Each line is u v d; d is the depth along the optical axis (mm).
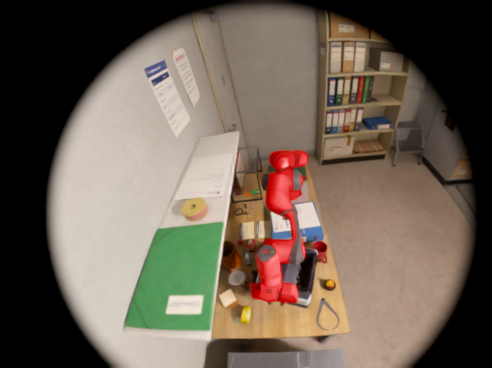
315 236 1150
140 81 582
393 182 2434
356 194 2395
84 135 378
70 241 335
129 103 534
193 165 876
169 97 771
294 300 753
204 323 415
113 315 414
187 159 920
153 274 519
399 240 1885
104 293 402
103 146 439
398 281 1623
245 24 1795
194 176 815
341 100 2171
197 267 515
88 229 384
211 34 1448
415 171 2509
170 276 508
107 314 397
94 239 397
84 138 379
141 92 591
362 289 1643
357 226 2084
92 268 381
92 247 389
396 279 1639
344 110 2249
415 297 1501
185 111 906
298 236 737
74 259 338
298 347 1431
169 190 742
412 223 1986
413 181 2391
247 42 1948
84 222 375
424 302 1454
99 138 425
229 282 1090
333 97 2141
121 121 502
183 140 892
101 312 381
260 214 1413
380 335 1375
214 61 1506
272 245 706
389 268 1719
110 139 462
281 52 2033
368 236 1981
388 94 2320
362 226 2074
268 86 2340
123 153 510
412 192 2272
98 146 423
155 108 674
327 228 2130
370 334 1396
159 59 693
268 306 983
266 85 2330
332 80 1993
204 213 653
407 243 1846
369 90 2074
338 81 2004
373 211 2181
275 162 978
